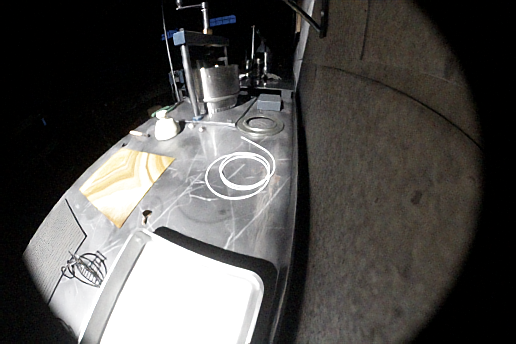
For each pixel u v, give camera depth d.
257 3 4.015
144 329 0.088
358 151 0.073
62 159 2.117
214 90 0.455
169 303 0.123
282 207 0.238
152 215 0.225
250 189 0.269
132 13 2.581
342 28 0.080
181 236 0.200
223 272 0.158
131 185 0.276
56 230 0.152
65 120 1.400
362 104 0.068
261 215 0.228
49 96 2.478
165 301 0.124
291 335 0.072
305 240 0.146
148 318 0.101
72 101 3.874
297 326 0.073
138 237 0.170
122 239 0.183
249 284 0.148
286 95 0.939
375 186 0.052
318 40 0.182
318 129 0.183
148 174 0.303
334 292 0.055
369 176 0.058
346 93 0.093
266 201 0.248
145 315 0.103
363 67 0.065
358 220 0.060
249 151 0.357
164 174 0.304
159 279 0.146
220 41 0.450
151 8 2.048
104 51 4.498
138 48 6.507
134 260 0.156
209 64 6.323
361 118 0.070
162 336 0.087
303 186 0.230
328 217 0.102
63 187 1.365
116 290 0.112
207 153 0.357
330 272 0.070
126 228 0.200
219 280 0.153
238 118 0.484
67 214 0.191
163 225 0.212
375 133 0.056
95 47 2.914
